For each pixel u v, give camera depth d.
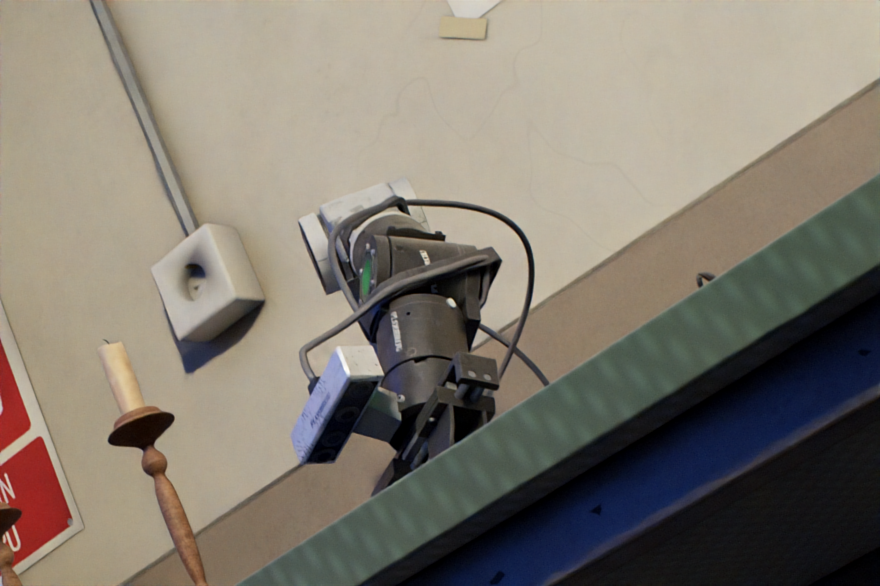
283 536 1.936
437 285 1.324
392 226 1.352
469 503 0.949
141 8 2.034
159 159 1.997
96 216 2.081
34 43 2.134
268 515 1.947
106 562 2.085
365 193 1.547
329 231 1.558
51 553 2.136
